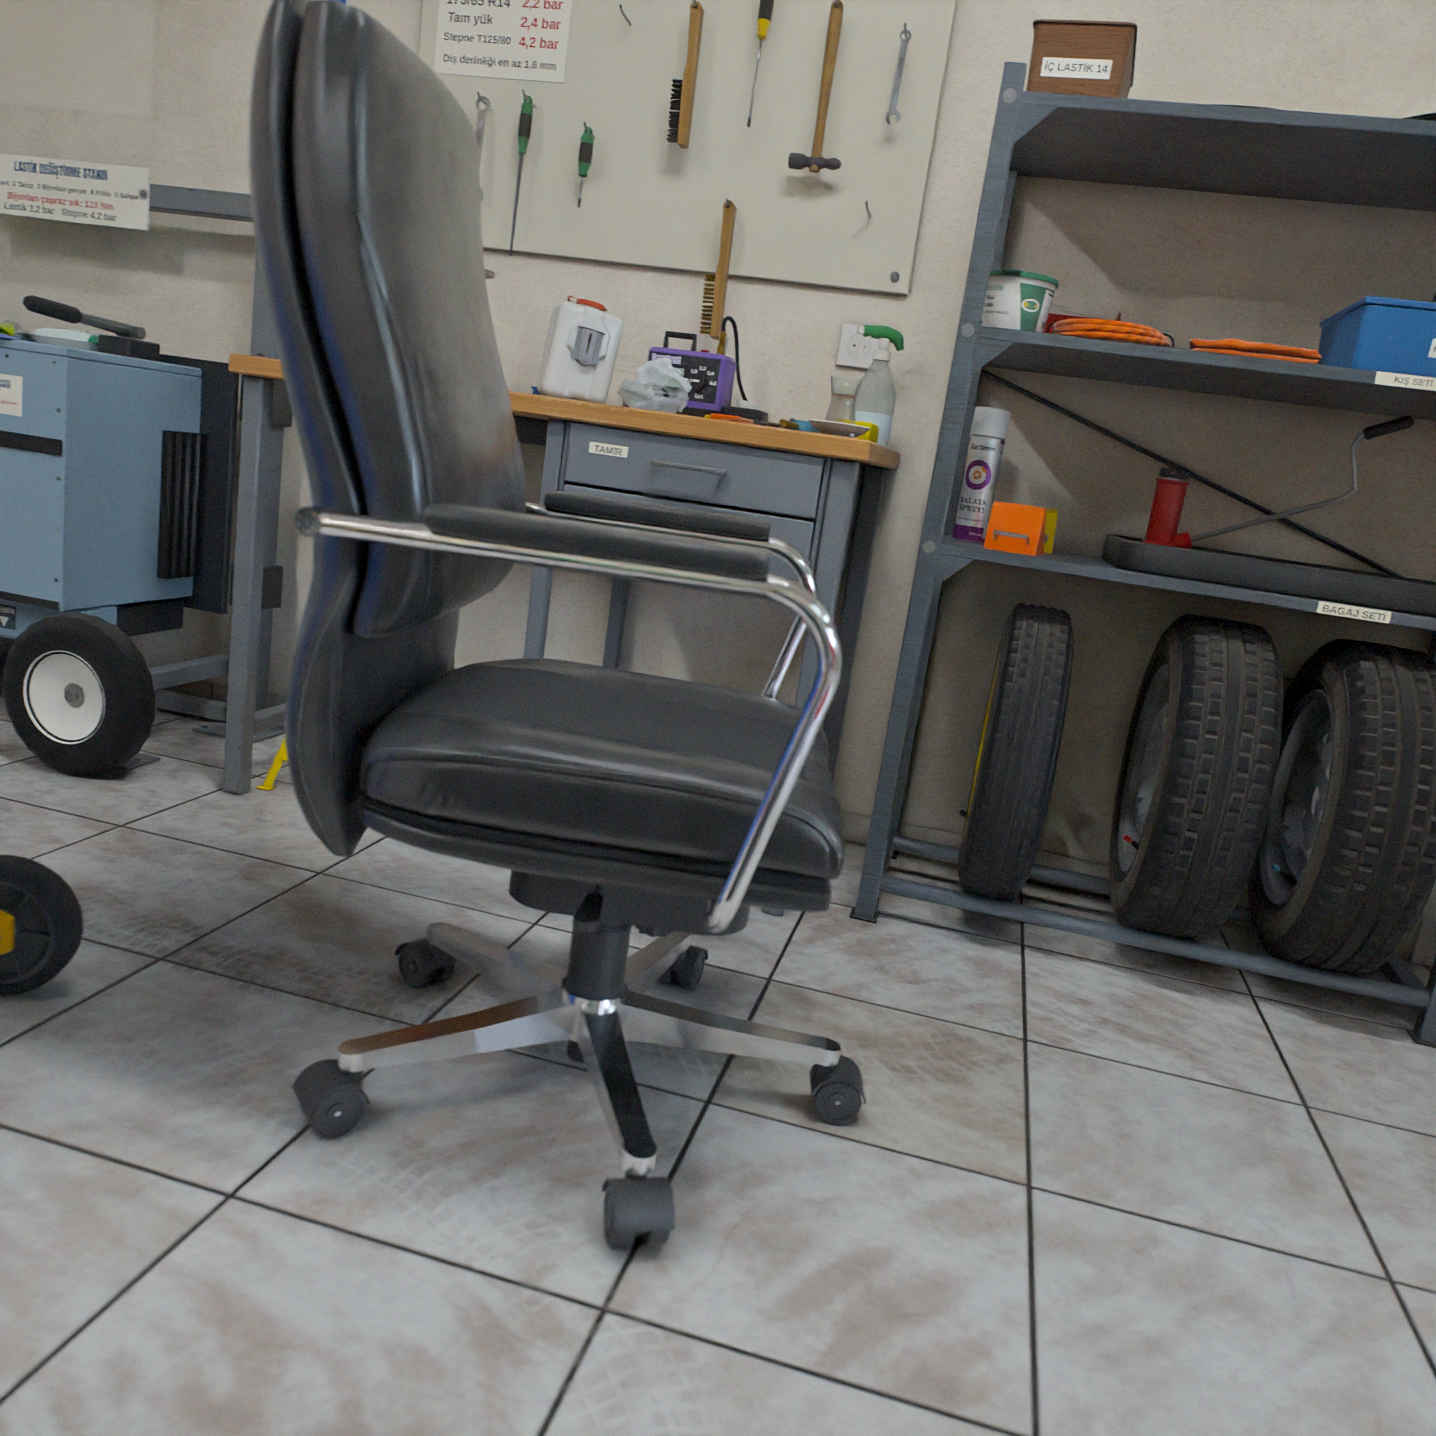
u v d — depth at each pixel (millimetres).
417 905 1961
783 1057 1475
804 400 2484
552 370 2180
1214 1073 1769
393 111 1120
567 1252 1180
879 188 2360
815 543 2002
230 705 2335
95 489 2382
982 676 2497
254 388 2201
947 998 1896
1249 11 2169
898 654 2531
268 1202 1190
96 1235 1111
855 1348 1106
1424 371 1891
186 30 2666
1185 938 2077
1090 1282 1249
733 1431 992
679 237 2470
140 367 2441
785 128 2382
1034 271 2333
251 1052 1455
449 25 2505
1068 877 2355
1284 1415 1099
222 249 2739
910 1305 1175
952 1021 1818
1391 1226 1433
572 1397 1003
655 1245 1209
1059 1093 1642
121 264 2808
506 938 1884
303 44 1076
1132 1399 1092
